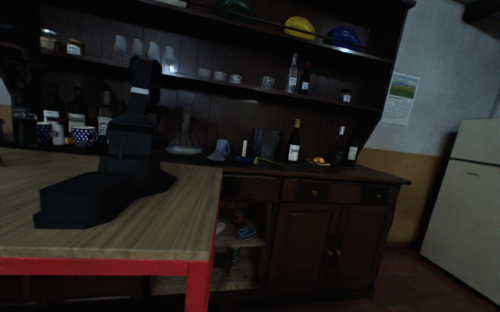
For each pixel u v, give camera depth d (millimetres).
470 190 1375
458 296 1273
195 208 355
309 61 1238
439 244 1525
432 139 1618
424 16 1378
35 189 349
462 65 1531
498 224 1225
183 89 1118
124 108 1075
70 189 264
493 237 1241
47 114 854
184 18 939
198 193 429
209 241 263
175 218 311
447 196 1505
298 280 1019
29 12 899
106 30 989
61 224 248
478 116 1673
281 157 1266
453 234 1444
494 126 1288
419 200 1726
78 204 254
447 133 1639
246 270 1138
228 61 1138
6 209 276
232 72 1155
